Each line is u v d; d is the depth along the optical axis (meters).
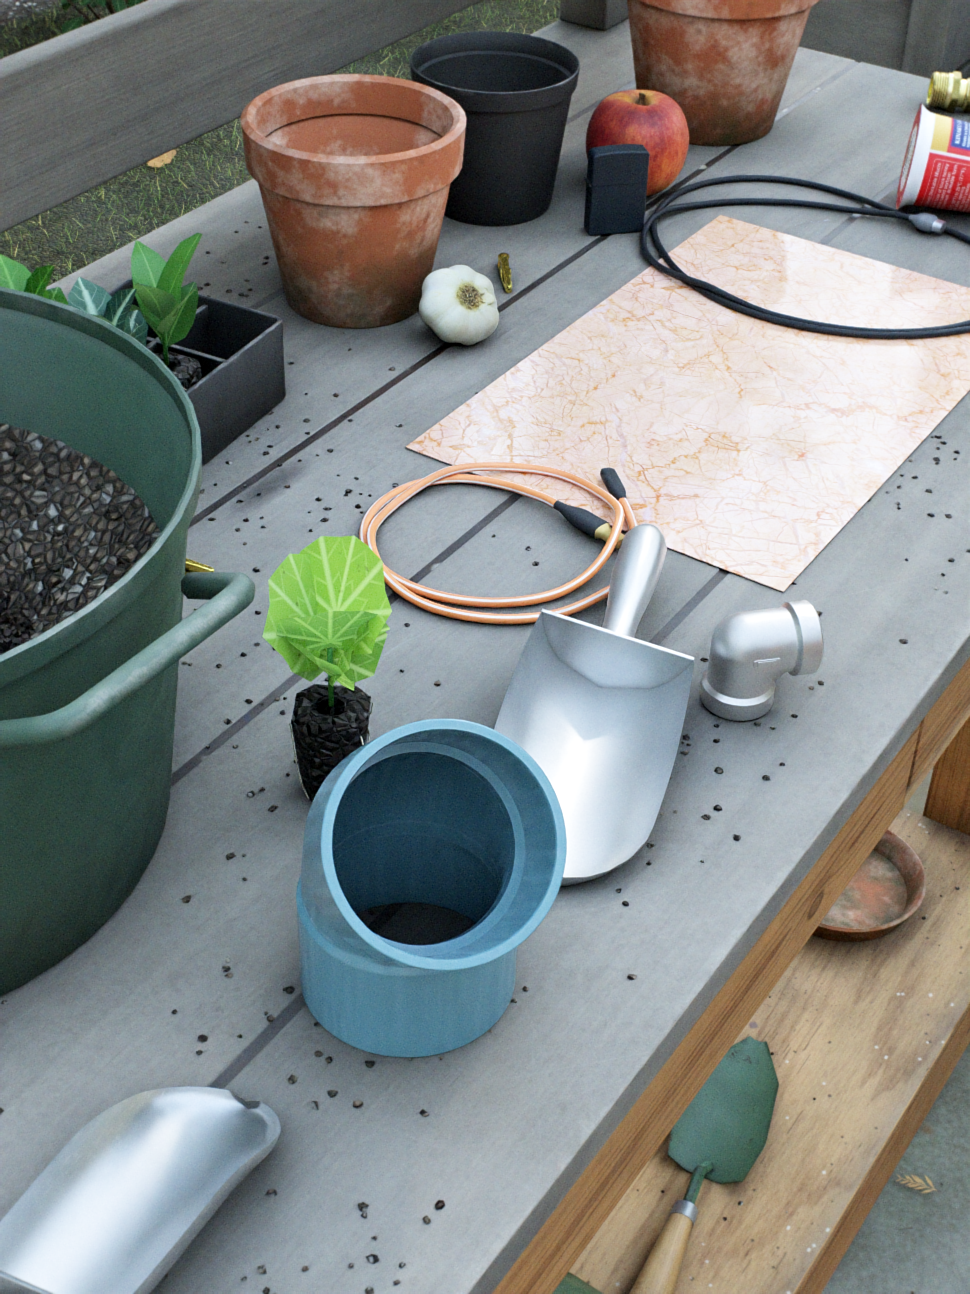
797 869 0.766
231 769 0.797
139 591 0.625
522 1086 0.667
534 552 0.932
